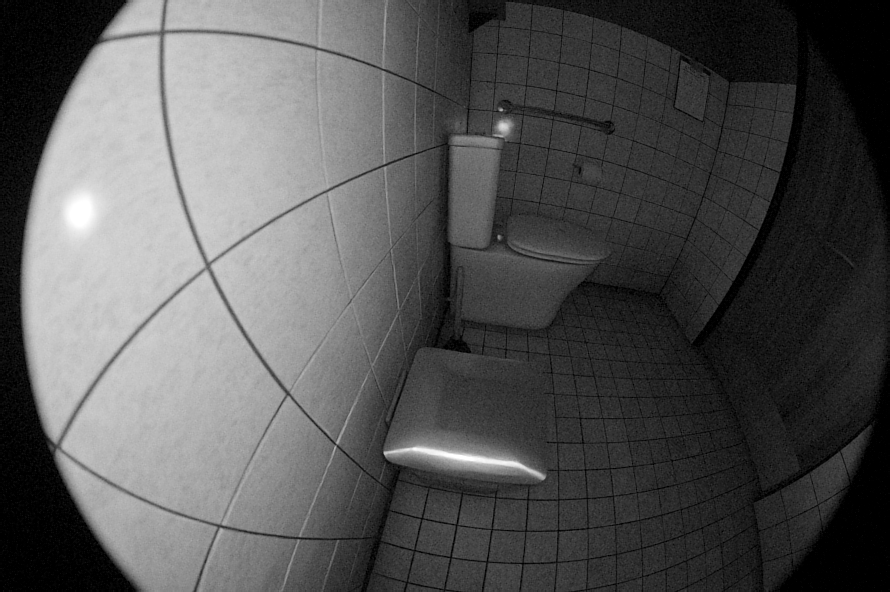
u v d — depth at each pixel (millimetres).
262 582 90
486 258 879
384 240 404
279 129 142
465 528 495
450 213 803
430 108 502
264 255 163
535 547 439
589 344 1074
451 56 561
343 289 297
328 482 263
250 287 151
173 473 63
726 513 328
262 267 162
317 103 176
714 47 447
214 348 119
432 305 905
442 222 869
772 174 456
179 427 79
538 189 1230
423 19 314
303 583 147
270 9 73
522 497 568
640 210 1159
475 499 566
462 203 772
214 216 108
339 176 246
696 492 451
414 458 349
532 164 1157
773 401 437
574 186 1177
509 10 688
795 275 415
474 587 352
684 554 287
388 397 518
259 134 125
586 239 911
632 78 760
